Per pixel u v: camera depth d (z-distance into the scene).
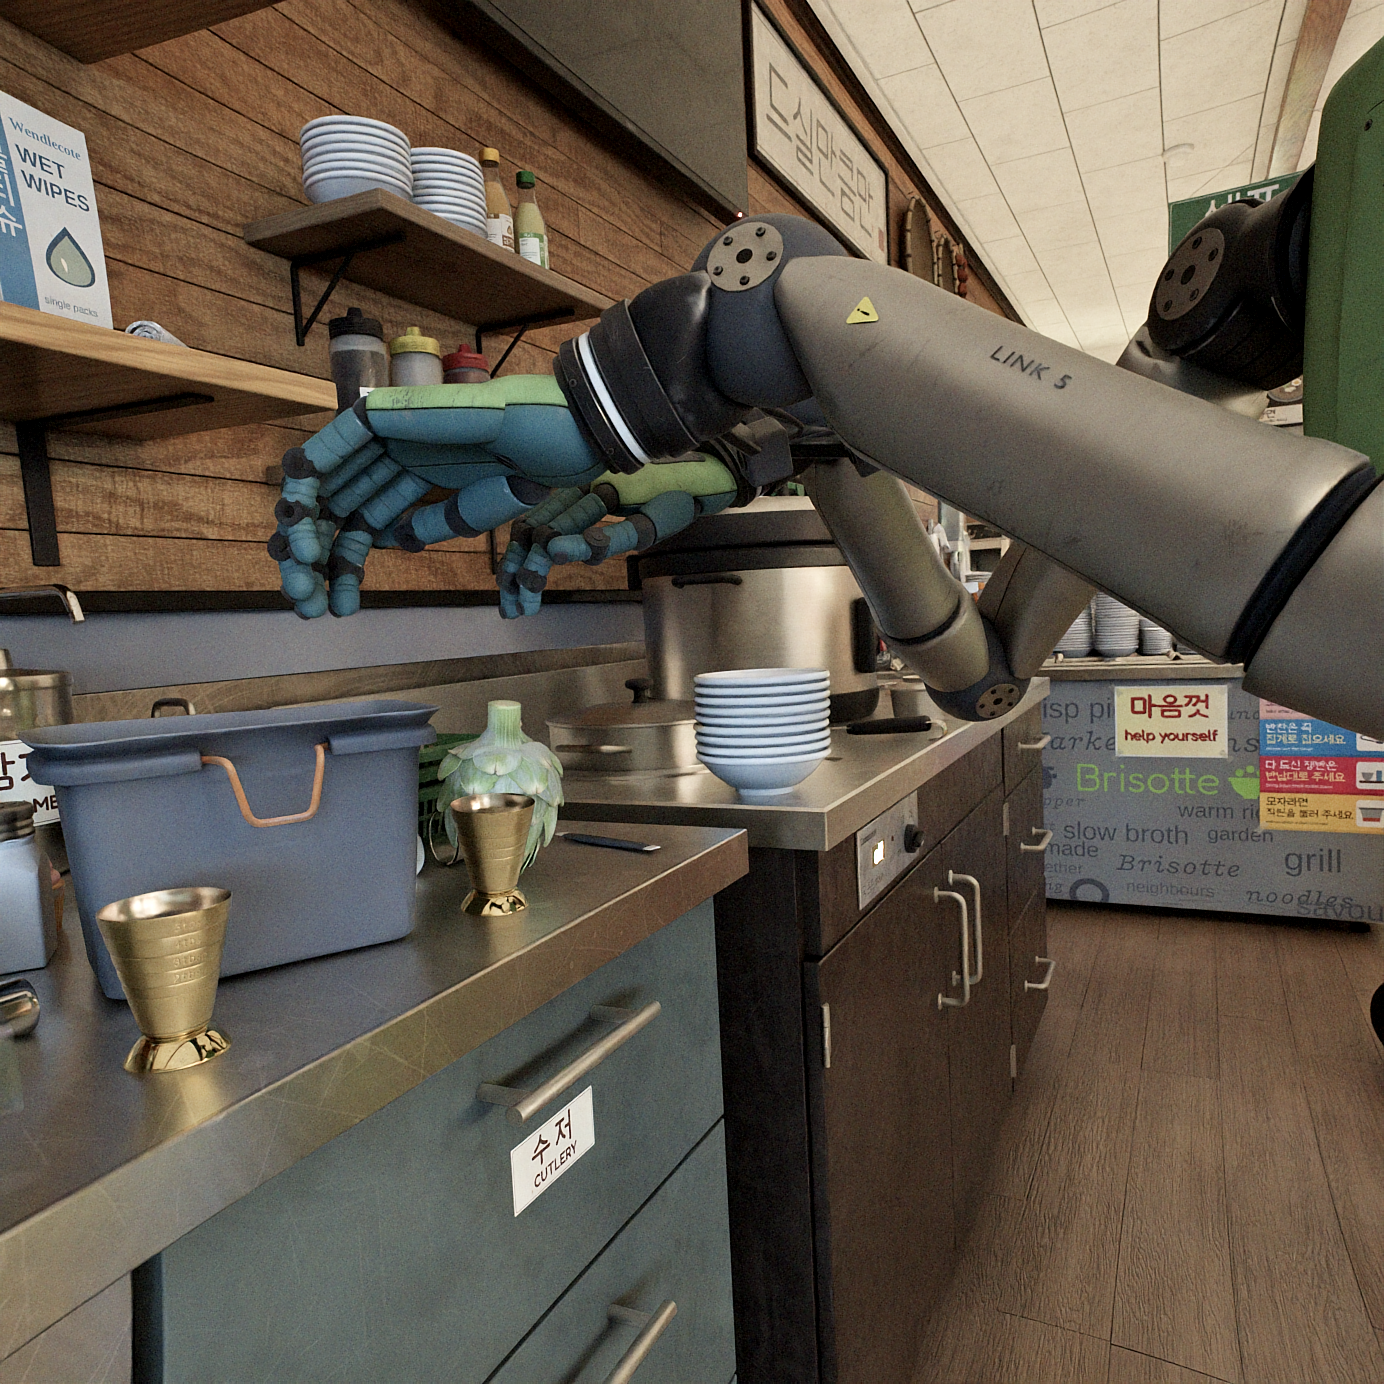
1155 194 4.548
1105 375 0.342
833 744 1.434
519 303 1.542
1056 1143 2.015
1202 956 2.987
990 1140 1.796
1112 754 3.334
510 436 0.433
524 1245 0.666
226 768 0.538
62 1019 0.543
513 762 0.726
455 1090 0.606
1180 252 0.761
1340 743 3.065
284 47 1.326
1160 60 3.448
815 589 1.653
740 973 1.045
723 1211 0.939
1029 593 0.871
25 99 1.053
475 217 1.381
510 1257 0.653
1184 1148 1.980
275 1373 0.493
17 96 1.047
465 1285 0.614
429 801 0.900
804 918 1.029
